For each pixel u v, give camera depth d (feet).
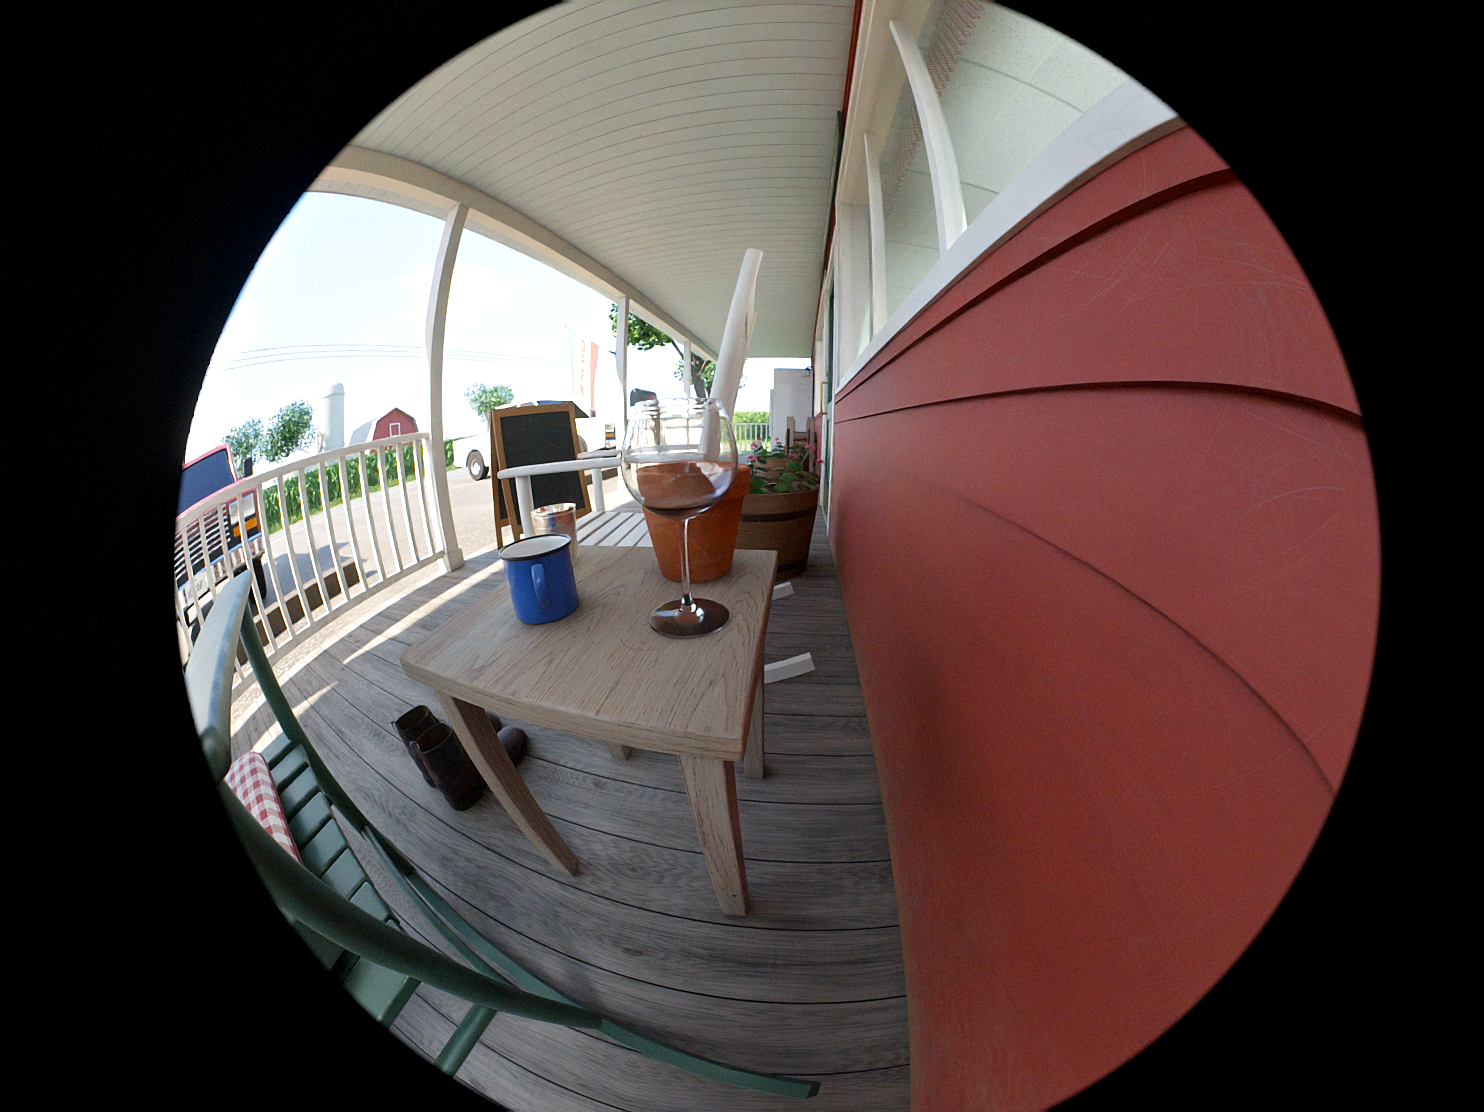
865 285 5.546
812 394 20.376
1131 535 0.512
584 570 1.661
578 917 1.223
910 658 2.047
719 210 6.900
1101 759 0.511
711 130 3.548
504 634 1.074
